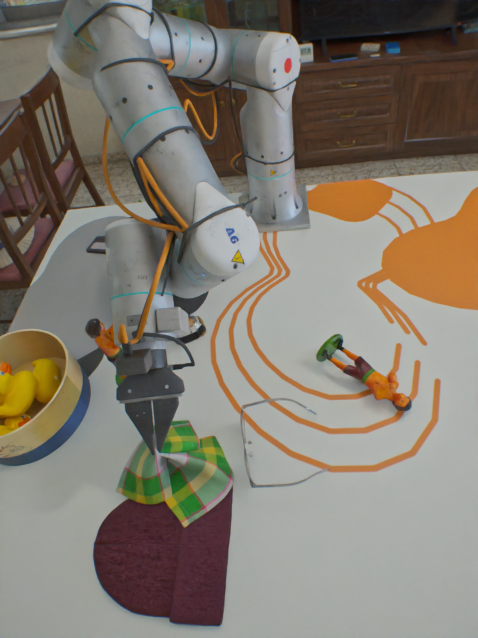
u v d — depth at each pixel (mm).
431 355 813
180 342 634
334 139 2569
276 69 841
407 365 806
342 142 2577
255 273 1030
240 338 905
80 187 3020
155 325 634
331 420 755
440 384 771
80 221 1282
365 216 1112
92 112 2916
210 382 842
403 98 2355
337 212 1140
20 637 595
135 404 657
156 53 711
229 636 564
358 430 736
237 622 574
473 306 874
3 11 2515
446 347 820
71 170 2245
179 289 709
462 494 642
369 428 735
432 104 2370
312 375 820
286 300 958
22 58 2635
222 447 750
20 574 650
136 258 635
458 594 556
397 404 733
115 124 587
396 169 2629
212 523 649
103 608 606
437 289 918
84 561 654
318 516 654
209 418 790
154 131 564
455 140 2526
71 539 679
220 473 683
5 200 2098
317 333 885
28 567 656
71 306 1043
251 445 745
